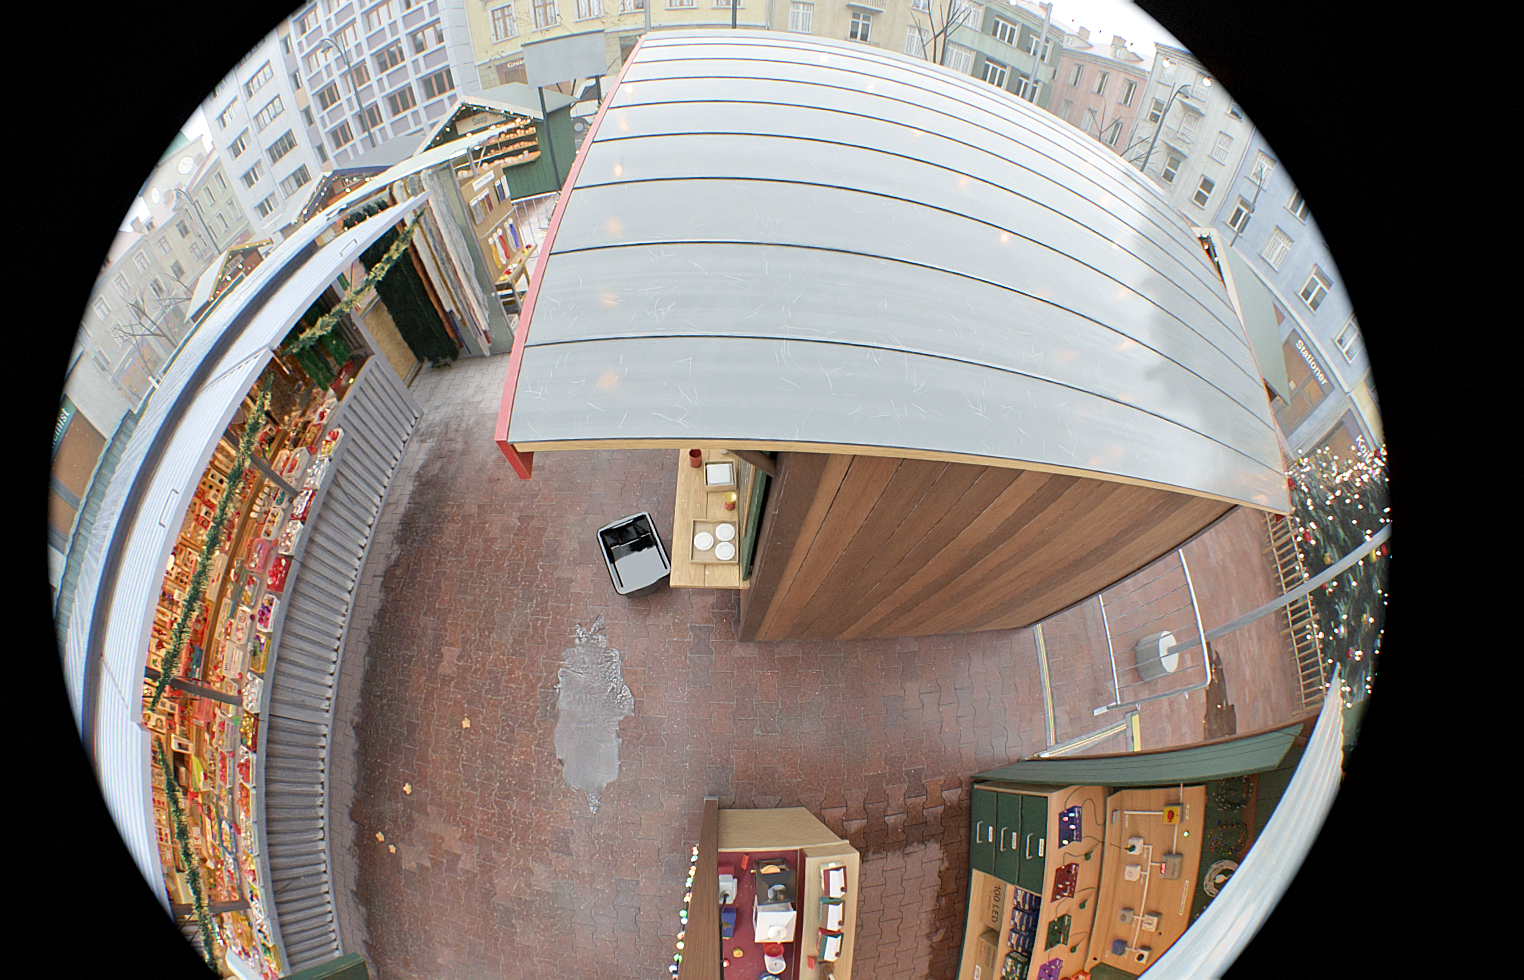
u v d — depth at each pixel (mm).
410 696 2325
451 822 1947
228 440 1289
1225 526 3038
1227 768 458
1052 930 924
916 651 2548
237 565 1680
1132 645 2442
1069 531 1139
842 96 705
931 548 1275
